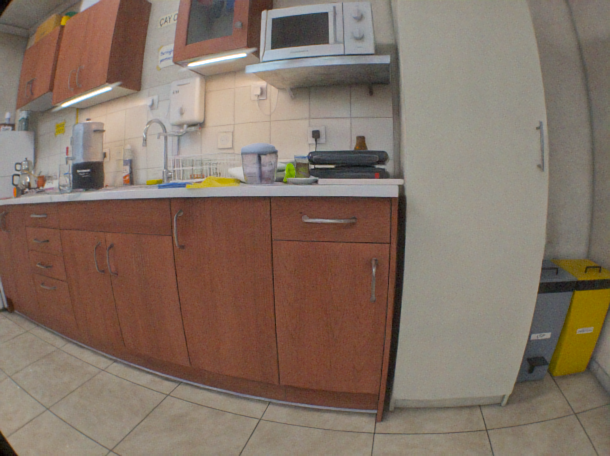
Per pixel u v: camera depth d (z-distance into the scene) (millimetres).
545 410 988
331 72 1329
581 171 1330
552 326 1162
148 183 1742
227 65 1531
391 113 1510
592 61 1111
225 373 1246
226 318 1199
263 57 1223
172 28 1678
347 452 981
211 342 1234
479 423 1033
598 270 1152
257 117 1647
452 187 1023
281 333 1159
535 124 922
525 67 895
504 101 937
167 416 1116
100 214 1271
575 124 1299
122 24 1474
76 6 1830
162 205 1186
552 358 1259
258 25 1384
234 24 1282
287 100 1602
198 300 1214
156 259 1230
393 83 1491
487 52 920
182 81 1615
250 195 1062
